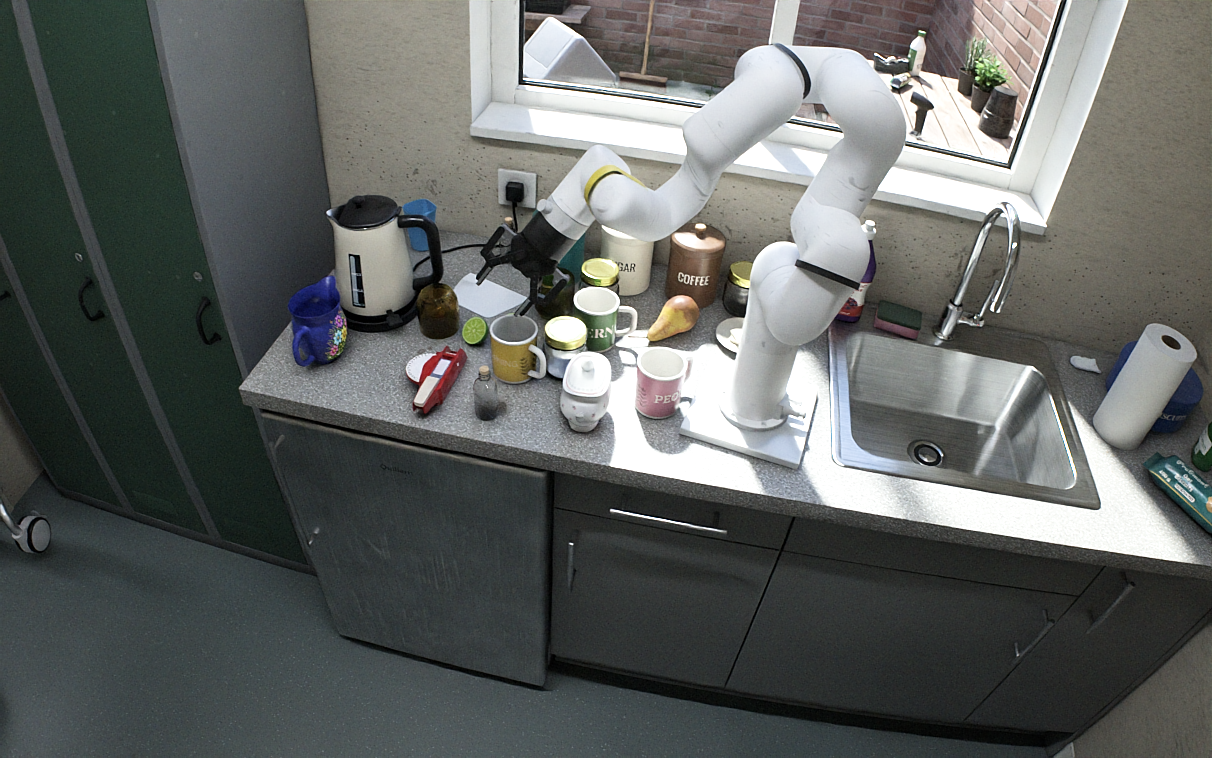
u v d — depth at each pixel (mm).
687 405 1337
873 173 974
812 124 1549
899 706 1638
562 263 1536
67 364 1649
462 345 1421
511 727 1759
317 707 1748
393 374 1350
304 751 1657
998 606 1333
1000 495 1213
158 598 1921
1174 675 1330
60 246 1388
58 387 1725
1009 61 2947
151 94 1113
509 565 1469
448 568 1525
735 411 1290
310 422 1324
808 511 1200
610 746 1738
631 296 1568
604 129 1544
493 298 1532
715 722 1797
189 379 1570
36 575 1914
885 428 1567
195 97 1162
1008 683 1504
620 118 1593
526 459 1252
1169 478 1198
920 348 1521
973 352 1503
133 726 1635
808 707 1833
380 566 1581
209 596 1947
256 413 1592
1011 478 1475
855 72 913
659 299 1566
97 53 1076
